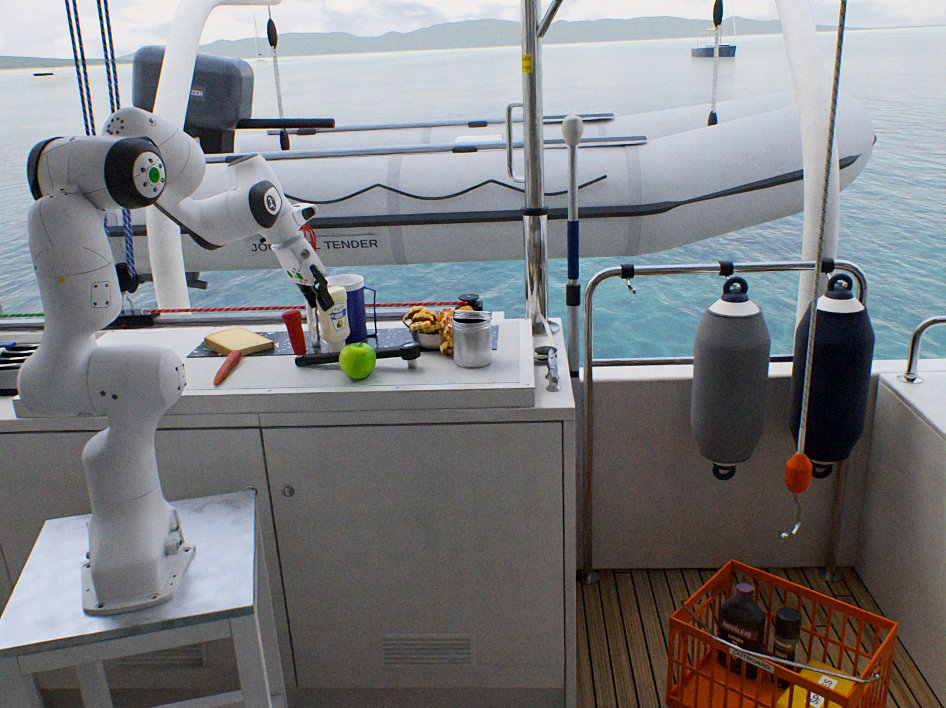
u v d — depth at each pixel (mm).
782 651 2001
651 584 2460
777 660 1679
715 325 2056
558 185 2962
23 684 1284
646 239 3028
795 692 1910
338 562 1858
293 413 1741
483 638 1909
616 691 2062
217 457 1783
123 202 1256
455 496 1788
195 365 1904
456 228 3012
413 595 1878
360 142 4114
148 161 1252
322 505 1811
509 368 1800
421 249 3078
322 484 1793
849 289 2051
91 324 1268
